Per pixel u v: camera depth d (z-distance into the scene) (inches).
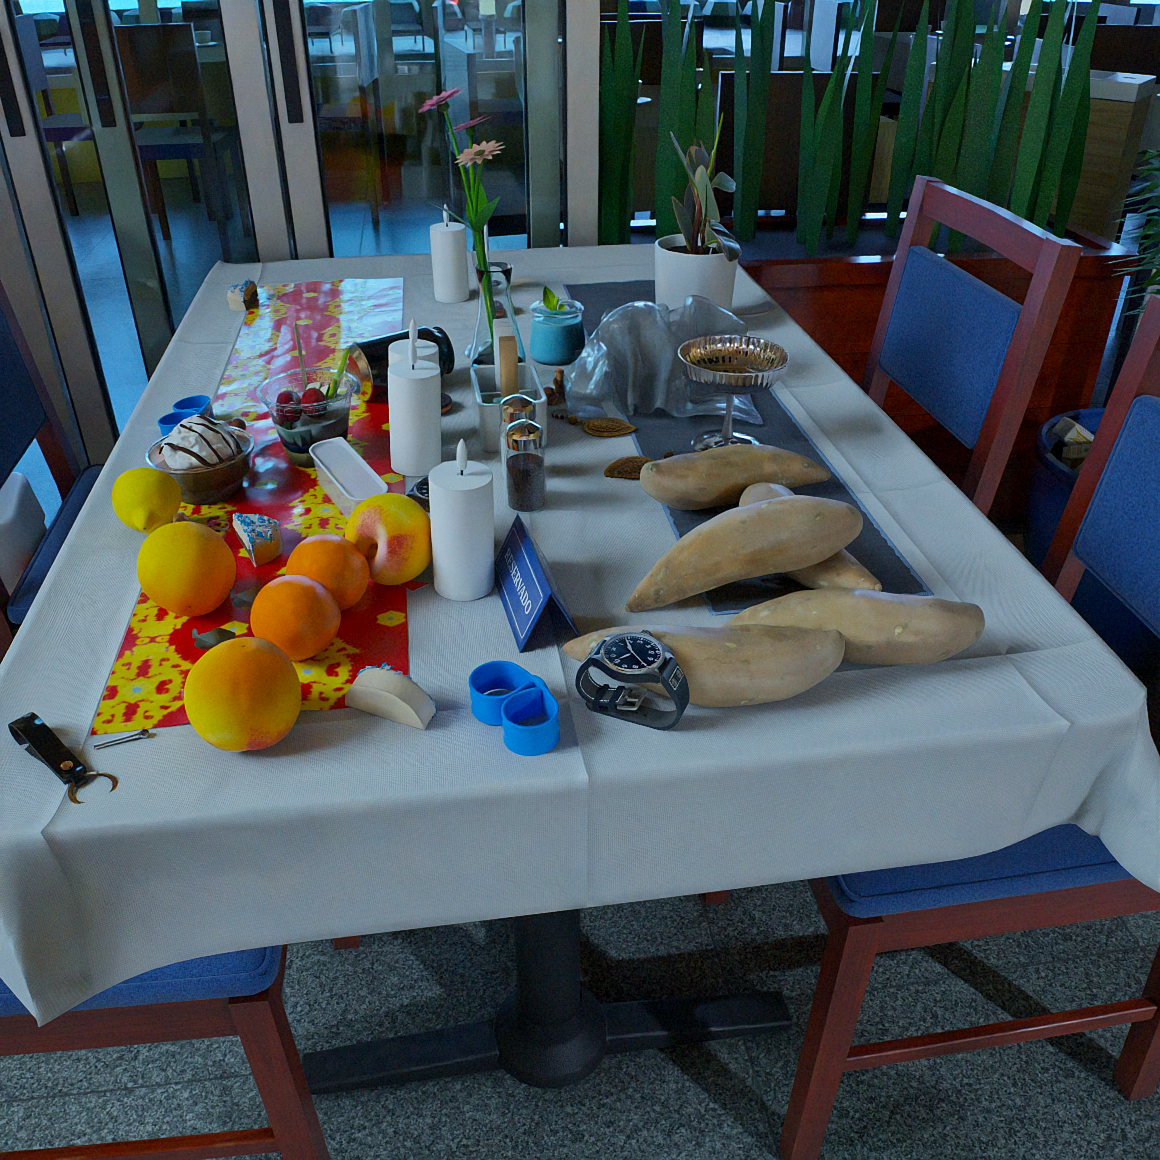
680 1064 50.52
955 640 28.56
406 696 26.93
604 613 31.92
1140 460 43.31
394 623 31.42
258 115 62.44
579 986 47.44
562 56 63.77
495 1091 49.33
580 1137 47.41
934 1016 52.64
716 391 38.92
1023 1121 47.79
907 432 88.72
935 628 28.27
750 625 28.08
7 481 60.69
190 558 30.02
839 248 84.65
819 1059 41.19
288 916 26.72
